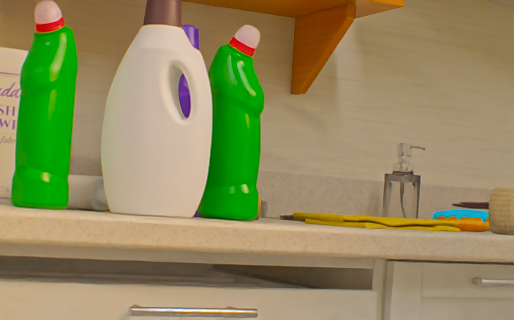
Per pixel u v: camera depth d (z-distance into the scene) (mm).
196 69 1333
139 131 1315
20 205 1292
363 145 2094
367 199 2072
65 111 1324
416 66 2157
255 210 1405
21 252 1216
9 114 1543
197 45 1544
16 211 1148
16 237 1144
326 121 2057
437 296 1459
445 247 1405
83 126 1834
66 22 1823
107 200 1349
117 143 1326
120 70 1339
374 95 2109
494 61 2251
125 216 1210
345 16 1851
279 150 2008
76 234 1175
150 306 1266
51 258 1782
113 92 1341
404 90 2142
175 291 1282
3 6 1772
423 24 2167
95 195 1420
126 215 1272
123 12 1871
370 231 1354
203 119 1332
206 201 1408
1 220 1137
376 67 2112
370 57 2106
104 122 1350
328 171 2057
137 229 1208
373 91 2108
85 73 1837
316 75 1960
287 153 2016
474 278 1485
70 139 1340
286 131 2016
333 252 1327
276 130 2006
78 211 1334
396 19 2137
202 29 1941
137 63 1324
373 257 1358
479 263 1506
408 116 2145
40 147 1292
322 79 2054
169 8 1347
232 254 1339
